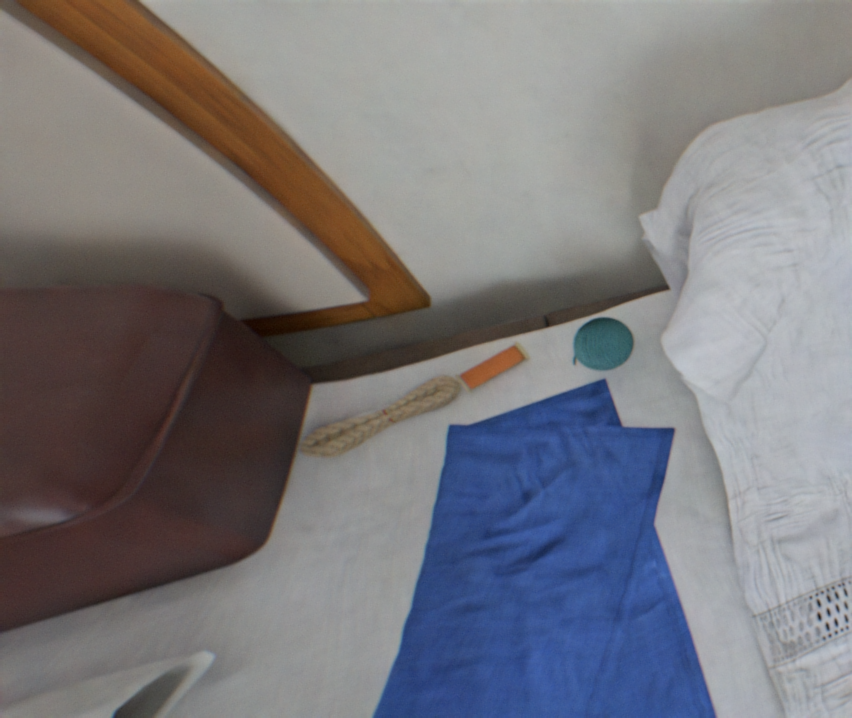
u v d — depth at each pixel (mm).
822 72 646
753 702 403
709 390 345
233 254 557
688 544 468
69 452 401
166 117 497
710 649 423
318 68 512
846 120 359
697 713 399
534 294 716
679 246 390
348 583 454
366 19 499
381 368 574
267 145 524
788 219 342
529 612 436
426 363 575
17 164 502
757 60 612
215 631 442
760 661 417
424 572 447
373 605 443
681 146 648
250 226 545
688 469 507
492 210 628
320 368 574
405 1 497
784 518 470
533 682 409
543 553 462
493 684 409
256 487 473
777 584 438
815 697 398
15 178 507
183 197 523
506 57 538
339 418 538
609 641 424
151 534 421
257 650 432
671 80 597
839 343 403
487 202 620
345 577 456
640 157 641
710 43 586
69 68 472
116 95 481
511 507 483
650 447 518
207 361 471
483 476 500
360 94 528
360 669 420
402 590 449
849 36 629
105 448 409
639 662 417
